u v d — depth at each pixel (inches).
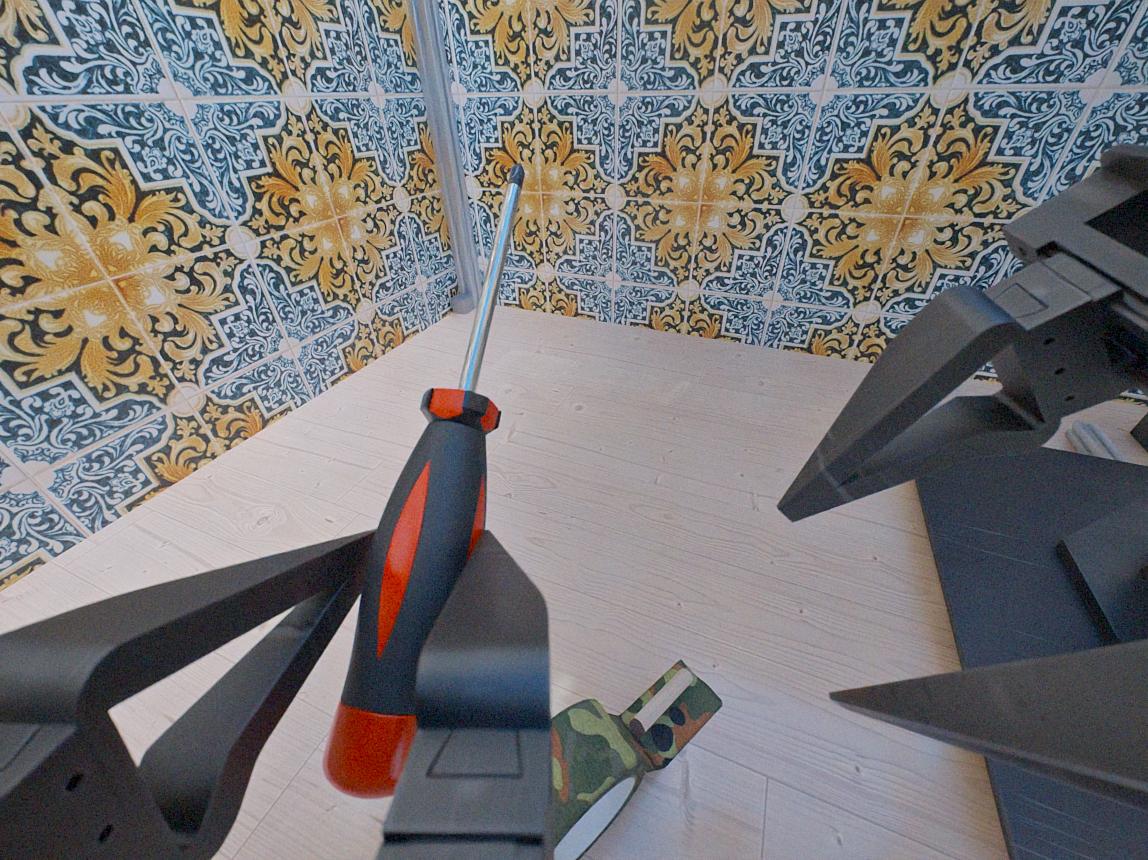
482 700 2.51
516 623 2.97
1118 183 4.39
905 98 19.02
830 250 23.13
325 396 23.22
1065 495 15.71
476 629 2.90
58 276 13.91
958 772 10.25
